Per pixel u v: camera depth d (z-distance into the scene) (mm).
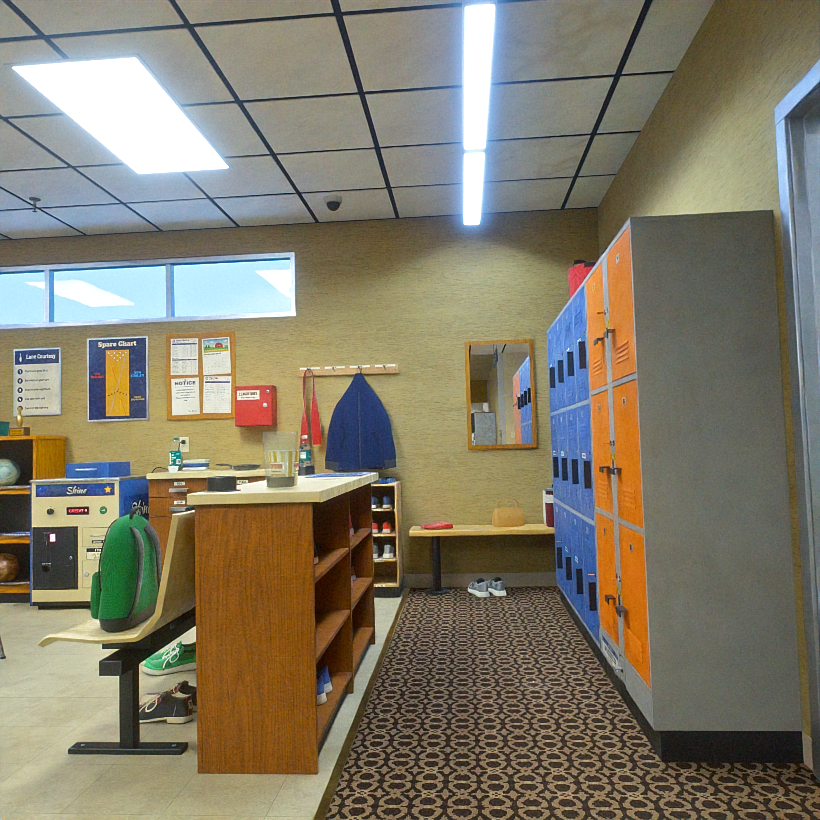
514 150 3996
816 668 2036
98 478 4659
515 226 5075
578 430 3436
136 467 5210
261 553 2219
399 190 4568
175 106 3367
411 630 3839
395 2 2636
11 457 5267
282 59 2998
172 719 2606
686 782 2053
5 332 5349
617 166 4272
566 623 3893
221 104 3374
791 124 2116
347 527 2914
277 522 2220
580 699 2739
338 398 5114
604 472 2832
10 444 5273
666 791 2004
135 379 5233
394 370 5073
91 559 4590
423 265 5115
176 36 2810
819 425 2064
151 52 2917
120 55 2926
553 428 4382
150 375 5238
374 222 5161
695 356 2240
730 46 2544
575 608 3721
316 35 2831
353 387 4989
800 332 2088
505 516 4795
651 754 2243
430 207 4910
